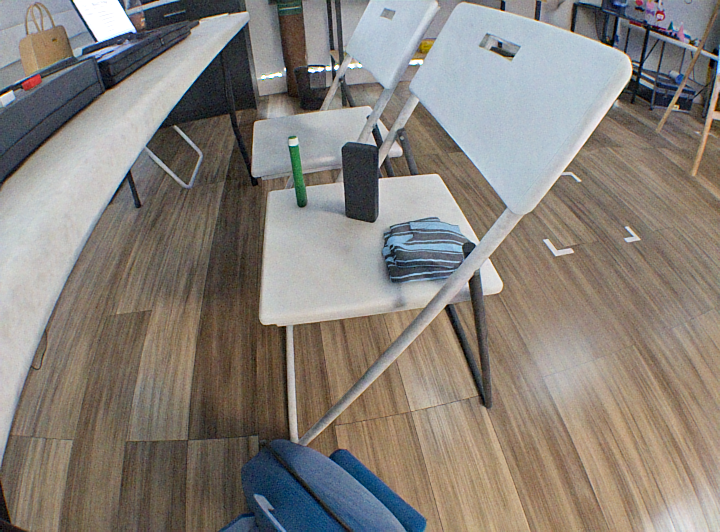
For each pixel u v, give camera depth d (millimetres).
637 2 2186
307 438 692
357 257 560
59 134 274
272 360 947
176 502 660
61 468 683
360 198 593
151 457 737
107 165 232
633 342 879
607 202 1406
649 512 528
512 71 386
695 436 625
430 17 579
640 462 625
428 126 2013
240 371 923
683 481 552
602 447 679
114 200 1649
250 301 1105
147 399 857
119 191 1715
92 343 994
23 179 206
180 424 808
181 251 1304
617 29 2507
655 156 1783
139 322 1056
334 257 562
